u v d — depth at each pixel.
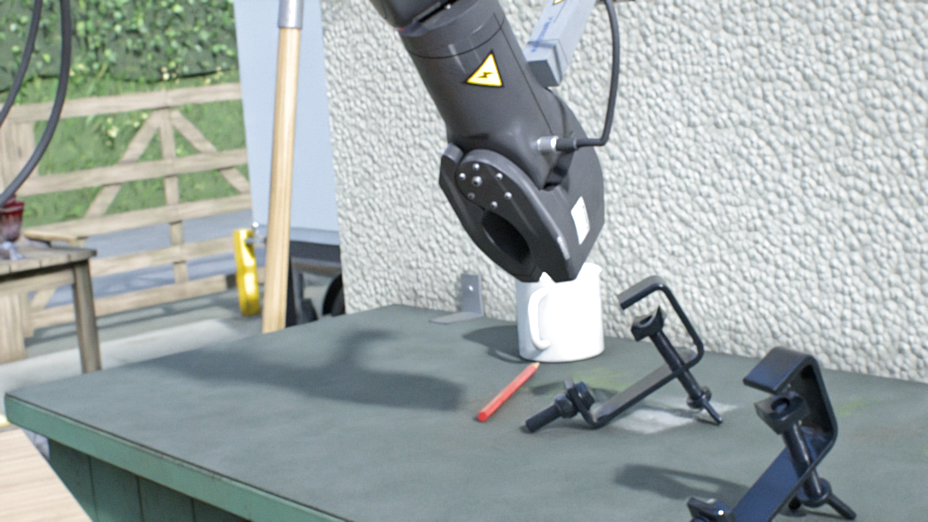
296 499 0.946
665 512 0.866
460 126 0.877
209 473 1.030
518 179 0.881
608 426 1.065
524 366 1.278
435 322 1.504
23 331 6.106
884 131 1.114
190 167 6.630
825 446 0.807
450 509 0.903
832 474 0.911
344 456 1.038
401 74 1.570
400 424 1.115
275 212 1.571
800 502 0.827
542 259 0.929
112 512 1.244
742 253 1.244
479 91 0.855
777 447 0.979
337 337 1.467
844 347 1.176
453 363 1.311
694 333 1.031
